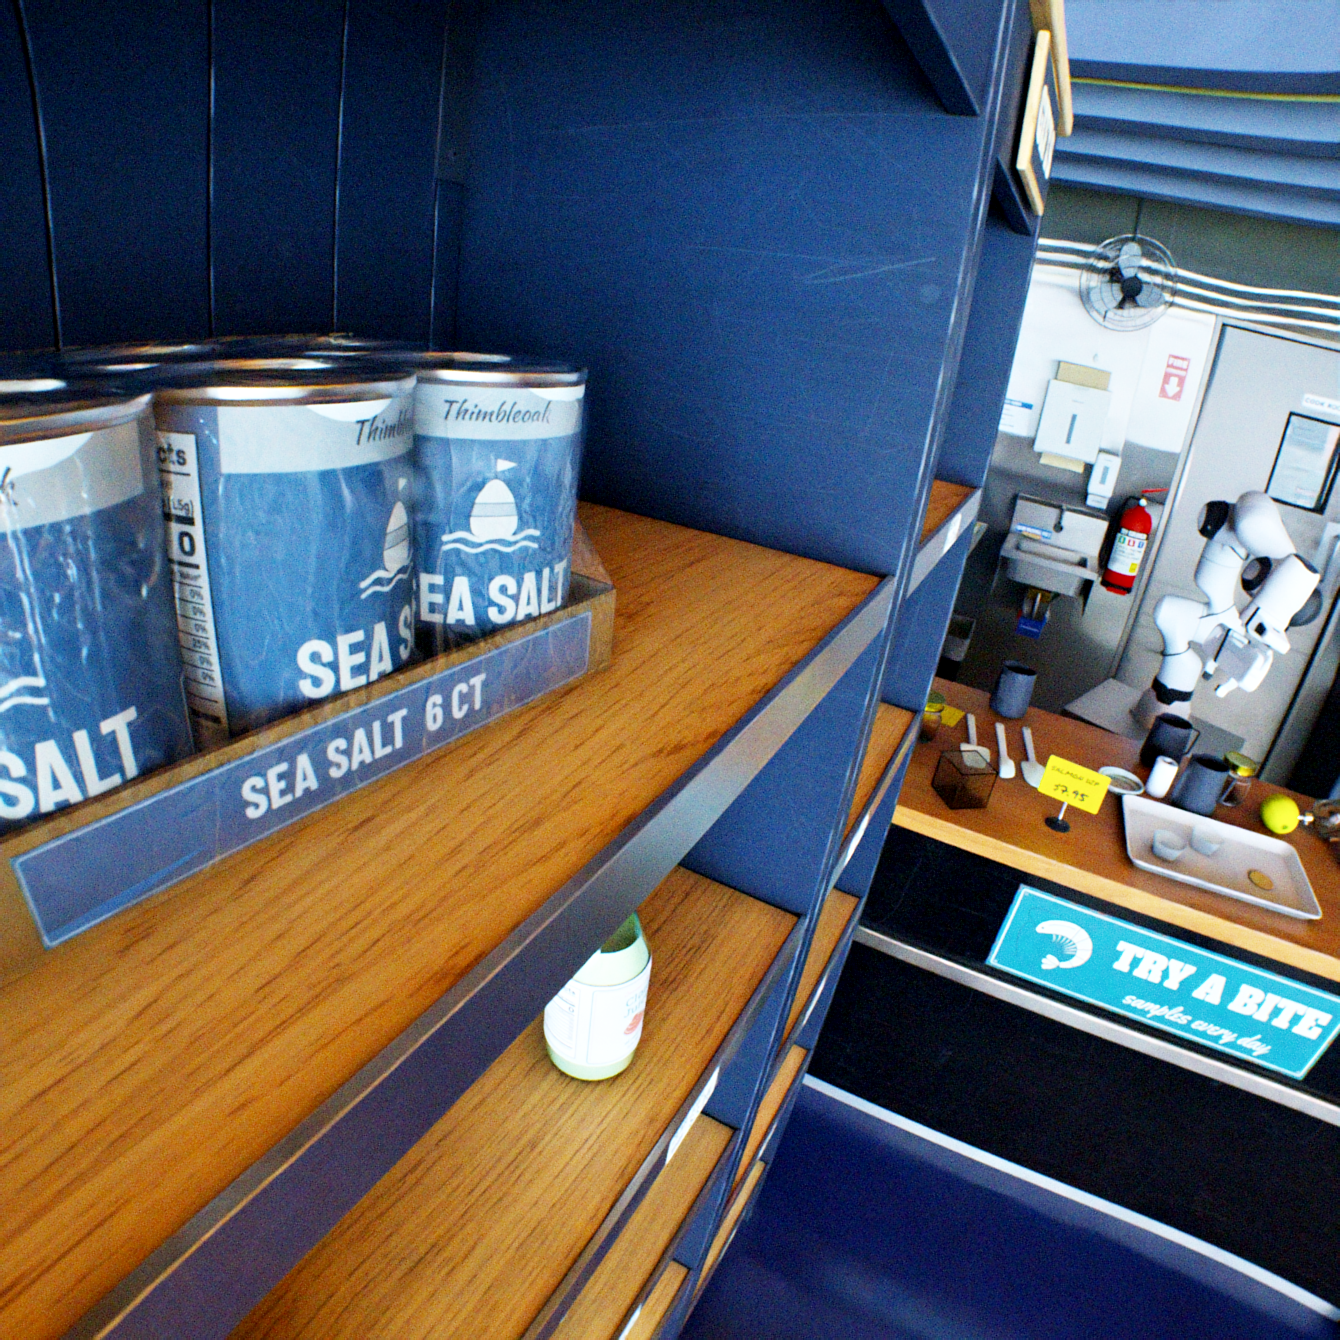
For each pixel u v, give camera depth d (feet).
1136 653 11.581
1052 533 11.415
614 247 1.599
